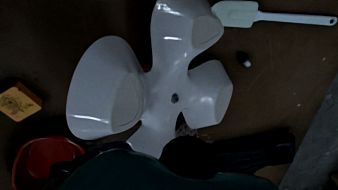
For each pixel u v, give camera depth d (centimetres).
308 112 69.1
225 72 52.7
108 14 45.8
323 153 230.3
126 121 35.6
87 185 5.6
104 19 46.3
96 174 5.8
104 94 32.9
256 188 6.3
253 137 72.3
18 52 47.8
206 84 48.9
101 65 32.9
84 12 45.0
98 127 34.3
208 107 49.9
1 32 45.2
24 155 62.2
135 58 37.8
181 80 44.5
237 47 53.6
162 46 40.0
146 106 38.6
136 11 46.2
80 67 33.0
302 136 75.1
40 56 48.9
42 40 47.1
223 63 55.6
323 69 60.5
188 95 47.1
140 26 48.0
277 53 55.9
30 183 67.8
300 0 49.2
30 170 67.3
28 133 60.2
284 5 49.3
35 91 53.5
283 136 69.7
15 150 62.9
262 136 72.6
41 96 54.4
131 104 35.2
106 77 32.8
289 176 246.4
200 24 39.1
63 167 11.7
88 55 33.1
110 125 33.9
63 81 52.9
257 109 65.7
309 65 59.2
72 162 12.4
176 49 40.0
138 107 36.1
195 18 37.8
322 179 258.5
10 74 50.4
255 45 53.9
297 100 65.7
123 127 35.5
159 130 45.0
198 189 6.0
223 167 73.4
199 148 7.1
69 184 6.0
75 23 46.0
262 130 71.0
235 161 72.1
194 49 40.2
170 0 38.1
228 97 52.4
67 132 57.3
